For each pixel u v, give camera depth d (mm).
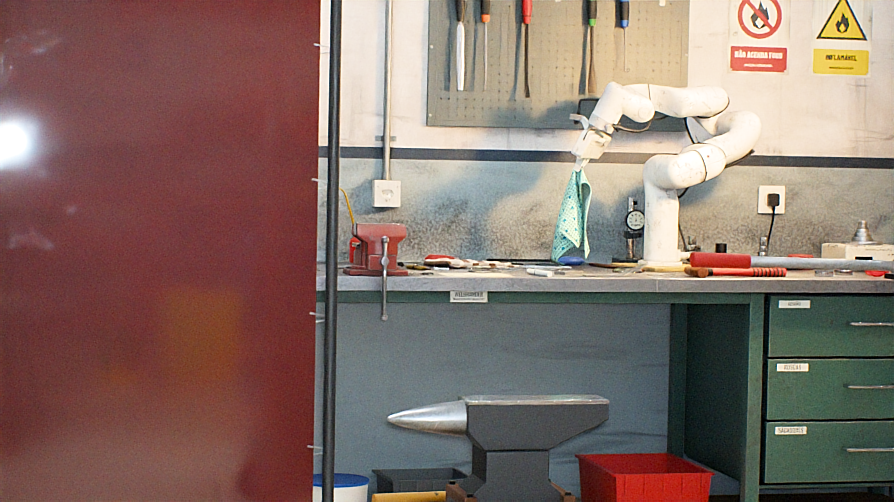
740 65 5872
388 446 5693
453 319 5717
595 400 3860
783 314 5234
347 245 5634
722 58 5860
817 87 5933
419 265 5499
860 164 5977
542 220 5761
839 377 5279
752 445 5236
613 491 5346
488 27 5676
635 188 5820
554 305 5783
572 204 5461
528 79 5711
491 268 5420
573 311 5797
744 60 5874
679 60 5811
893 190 6006
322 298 4959
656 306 5854
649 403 5866
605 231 5806
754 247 5914
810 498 5864
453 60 5658
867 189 5987
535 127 5723
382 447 5689
